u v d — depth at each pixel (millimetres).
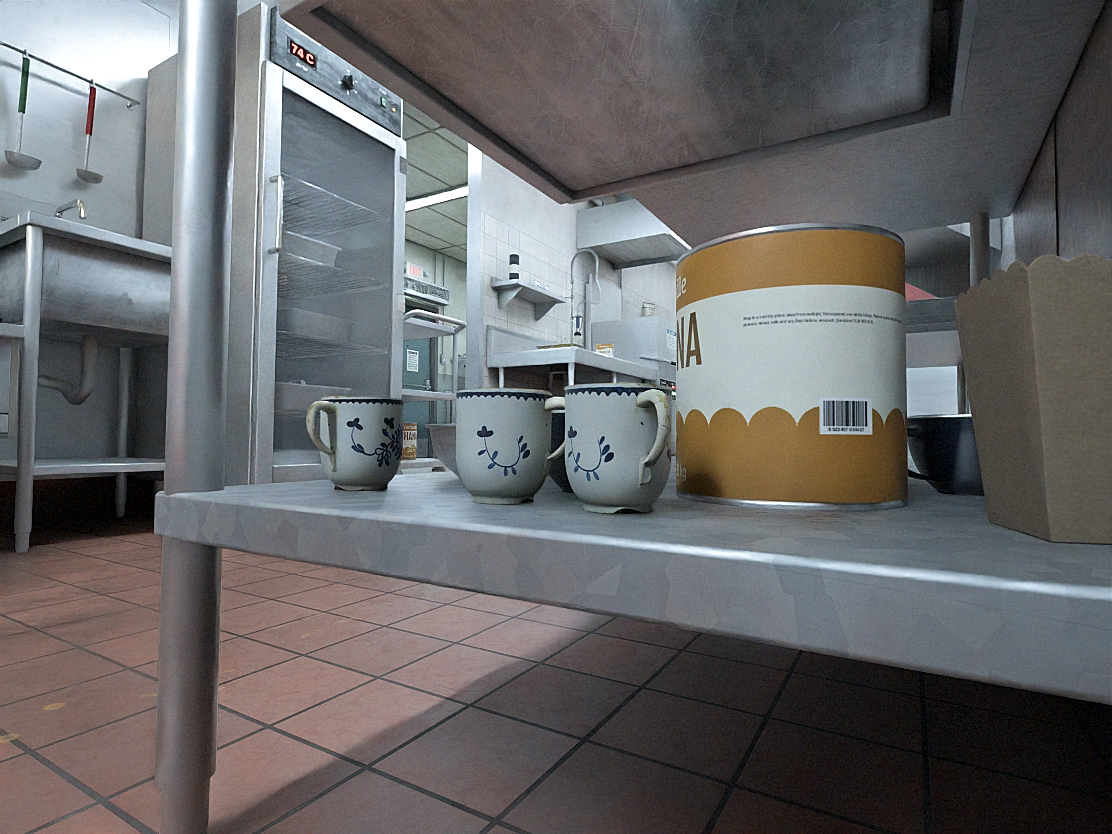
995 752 596
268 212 1956
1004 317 269
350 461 453
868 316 369
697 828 476
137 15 2354
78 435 2172
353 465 453
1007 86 914
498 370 4523
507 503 378
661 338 5351
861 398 365
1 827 471
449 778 543
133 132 2337
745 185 1279
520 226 4802
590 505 343
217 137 460
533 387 4940
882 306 374
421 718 658
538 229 5035
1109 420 246
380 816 488
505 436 368
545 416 385
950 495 468
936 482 476
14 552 1556
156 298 1877
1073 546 245
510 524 294
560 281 5342
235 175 2018
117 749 589
